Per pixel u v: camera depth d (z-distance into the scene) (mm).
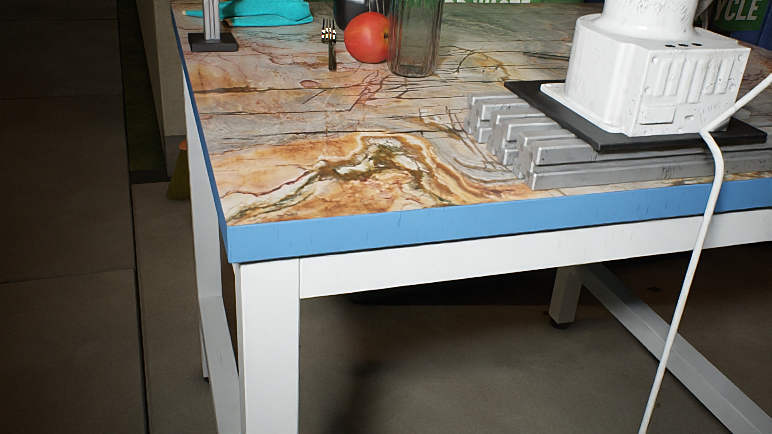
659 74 590
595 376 1631
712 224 692
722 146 652
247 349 588
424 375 1595
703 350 1746
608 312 1868
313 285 579
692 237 691
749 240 719
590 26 646
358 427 1439
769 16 1784
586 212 621
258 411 622
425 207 569
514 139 644
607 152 614
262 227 530
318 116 743
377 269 592
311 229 543
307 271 571
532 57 1023
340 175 613
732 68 611
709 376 1303
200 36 960
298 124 718
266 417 628
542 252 640
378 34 900
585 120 642
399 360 1636
